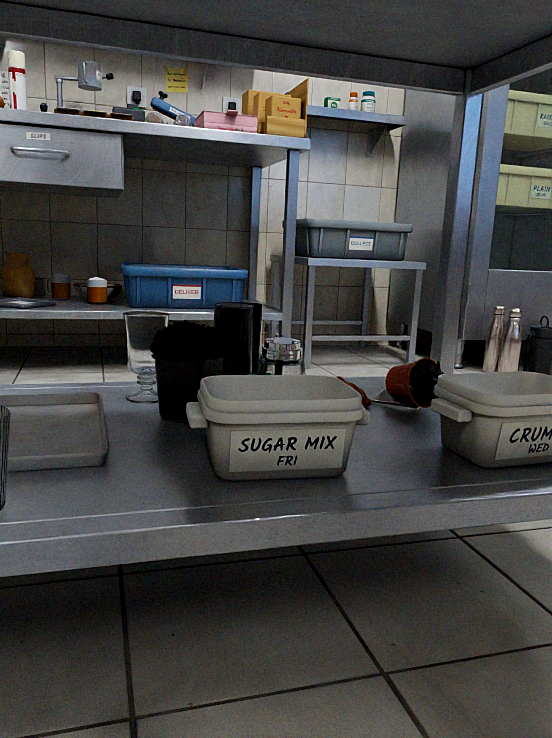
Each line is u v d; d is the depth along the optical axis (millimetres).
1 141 2019
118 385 1132
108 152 2119
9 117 1992
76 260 2796
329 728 661
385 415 1010
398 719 679
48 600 869
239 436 677
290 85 2908
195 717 668
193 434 865
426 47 1084
